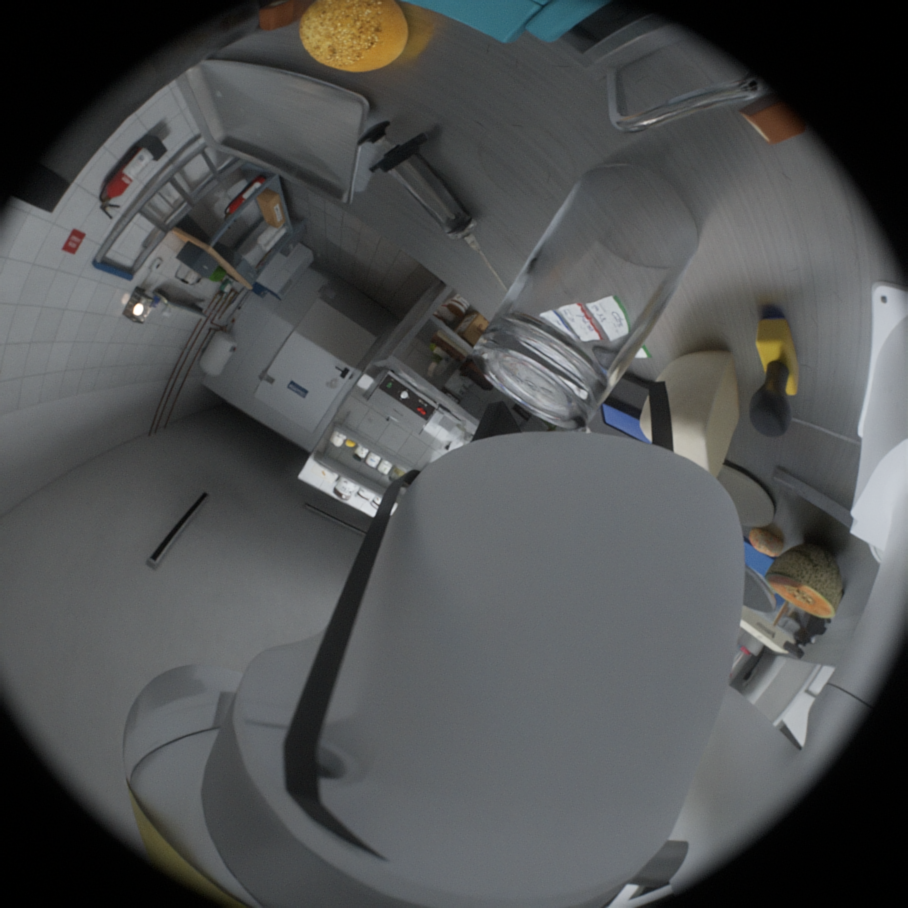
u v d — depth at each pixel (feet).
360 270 8.929
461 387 6.723
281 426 12.182
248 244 6.546
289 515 10.463
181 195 2.231
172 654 2.861
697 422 0.460
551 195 0.434
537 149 0.323
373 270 8.377
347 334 11.726
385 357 5.151
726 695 0.196
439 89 0.235
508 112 0.254
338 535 11.742
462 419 6.091
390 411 5.974
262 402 11.547
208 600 4.626
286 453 15.873
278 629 5.430
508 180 0.453
